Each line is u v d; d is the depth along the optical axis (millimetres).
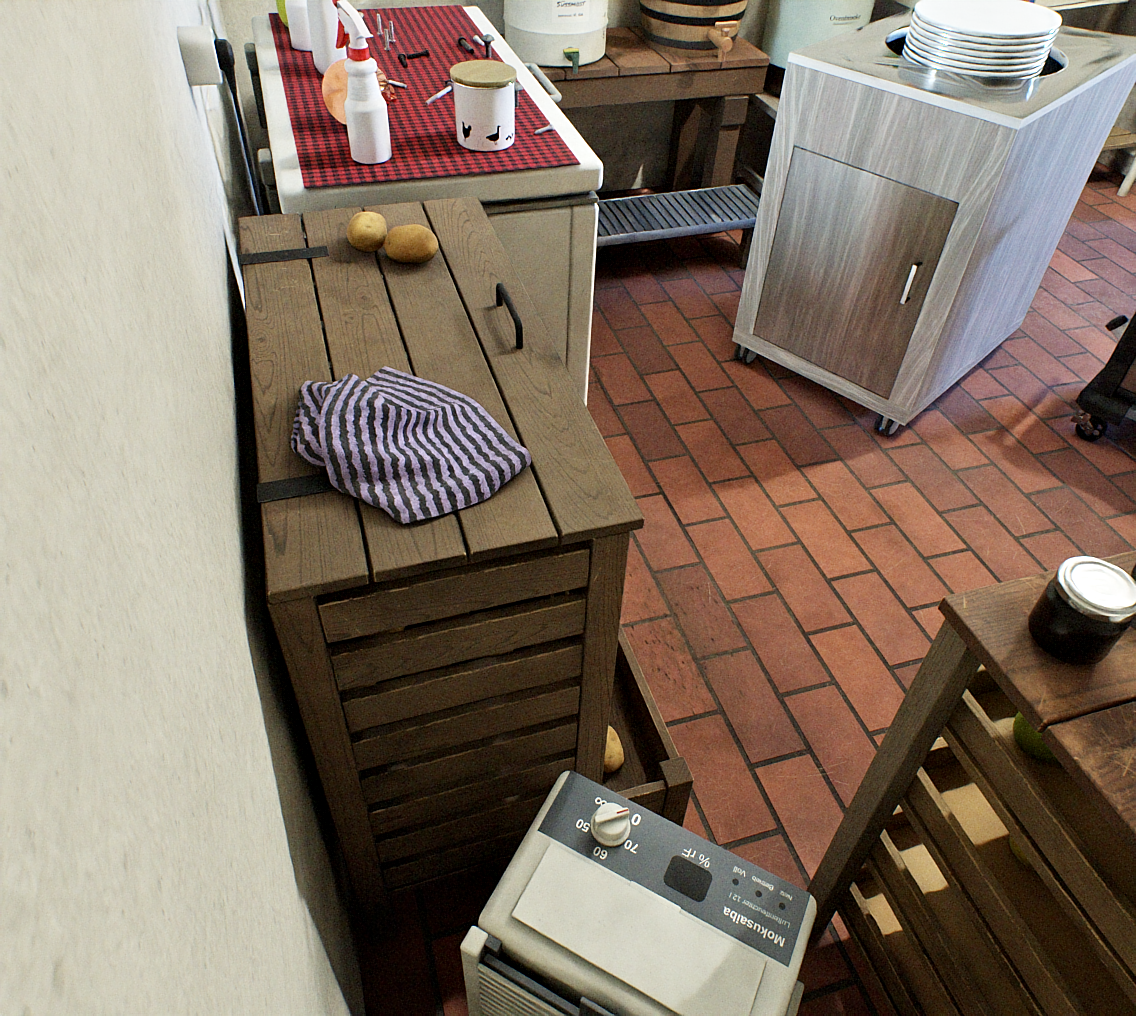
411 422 965
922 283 2114
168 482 593
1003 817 963
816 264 2296
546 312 1775
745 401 2523
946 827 1077
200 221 1074
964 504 2228
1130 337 2249
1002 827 1112
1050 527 2177
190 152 1107
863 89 1997
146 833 403
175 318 750
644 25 2911
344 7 1418
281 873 772
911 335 2207
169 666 503
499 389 1079
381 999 1349
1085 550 2122
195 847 488
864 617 1941
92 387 450
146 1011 363
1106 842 924
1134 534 2169
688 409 2486
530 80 1908
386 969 1381
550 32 2665
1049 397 2584
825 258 2269
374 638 936
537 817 1028
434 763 1115
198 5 1754
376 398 946
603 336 2753
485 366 1104
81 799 330
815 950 1425
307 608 851
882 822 1189
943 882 1230
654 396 2527
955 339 2268
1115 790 769
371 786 1104
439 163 1565
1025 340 2810
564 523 899
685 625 1904
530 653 1031
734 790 1624
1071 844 880
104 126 605
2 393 326
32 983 270
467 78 1530
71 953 299
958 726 1018
